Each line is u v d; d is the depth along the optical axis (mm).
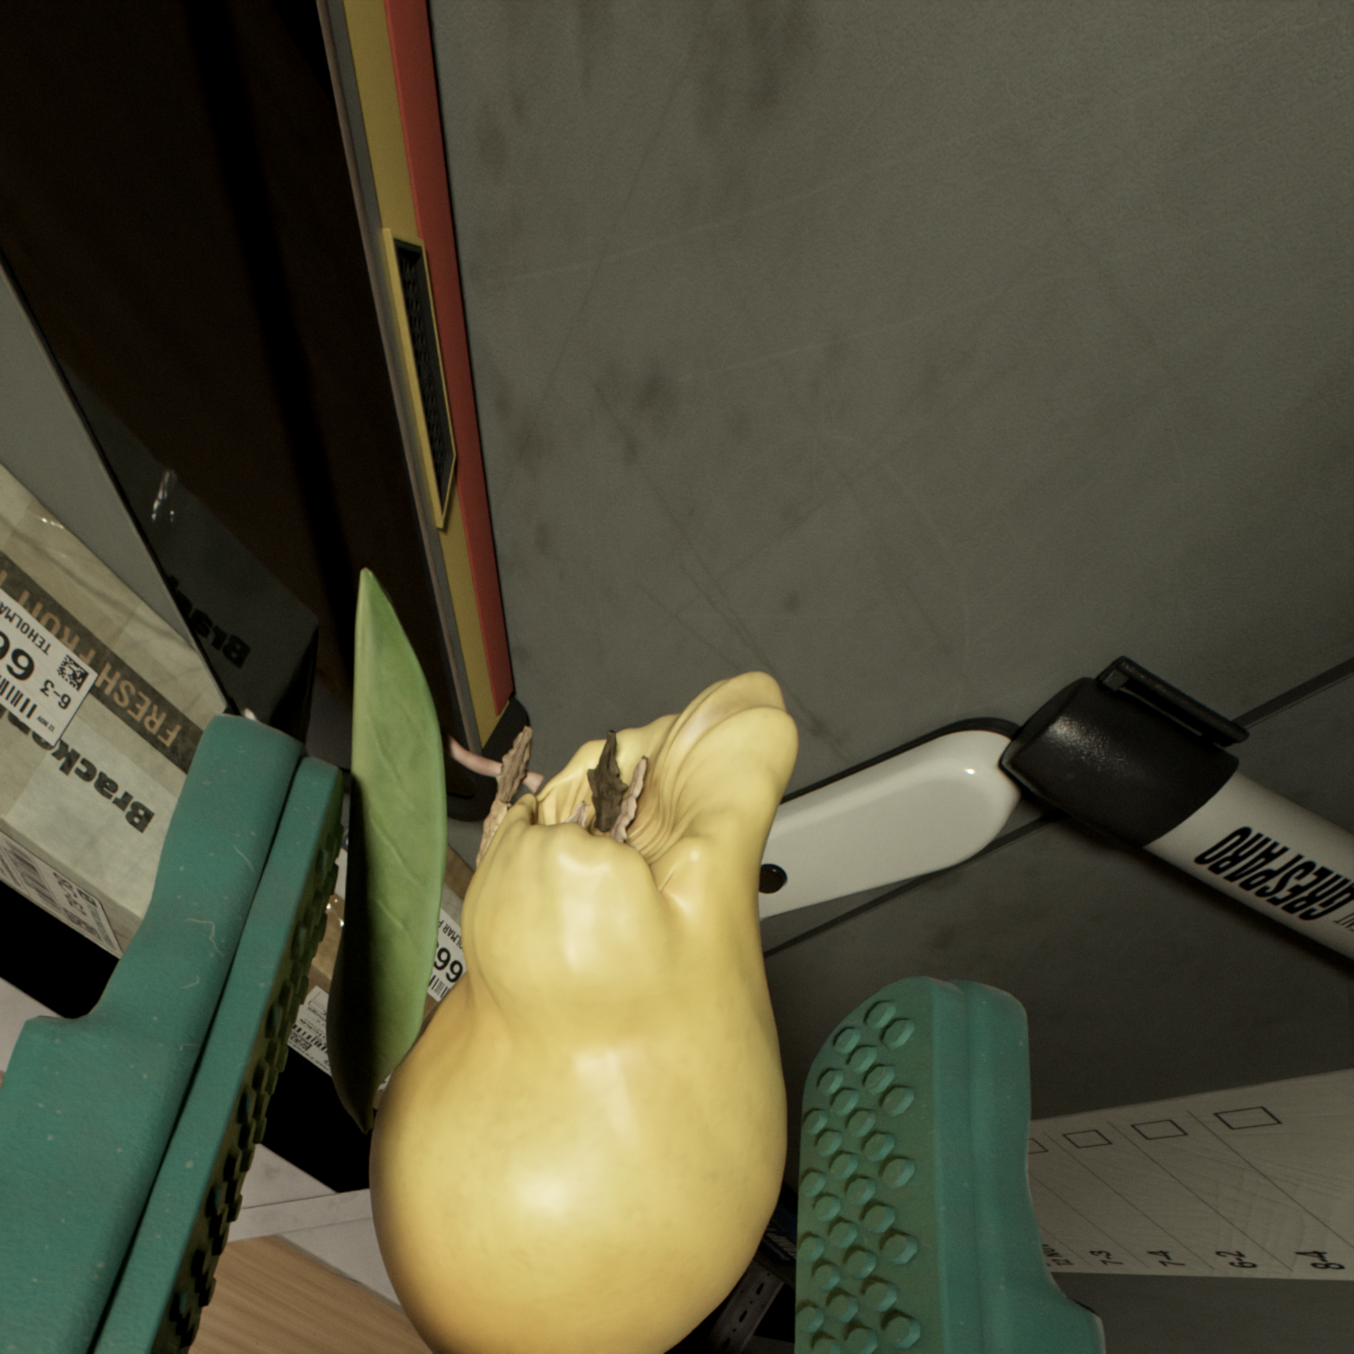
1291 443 177
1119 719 208
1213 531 188
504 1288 88
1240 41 153
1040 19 158
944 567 209
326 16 172
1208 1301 432
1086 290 172
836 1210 76
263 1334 705
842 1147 78
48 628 352
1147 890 252
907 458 197
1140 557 195
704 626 244
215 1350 691
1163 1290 441
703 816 63
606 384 213
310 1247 585
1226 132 158
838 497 207
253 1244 691
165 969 53
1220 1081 302
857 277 183
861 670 234
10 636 348
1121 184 164
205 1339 687
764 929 332
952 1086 69
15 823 354
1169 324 172
